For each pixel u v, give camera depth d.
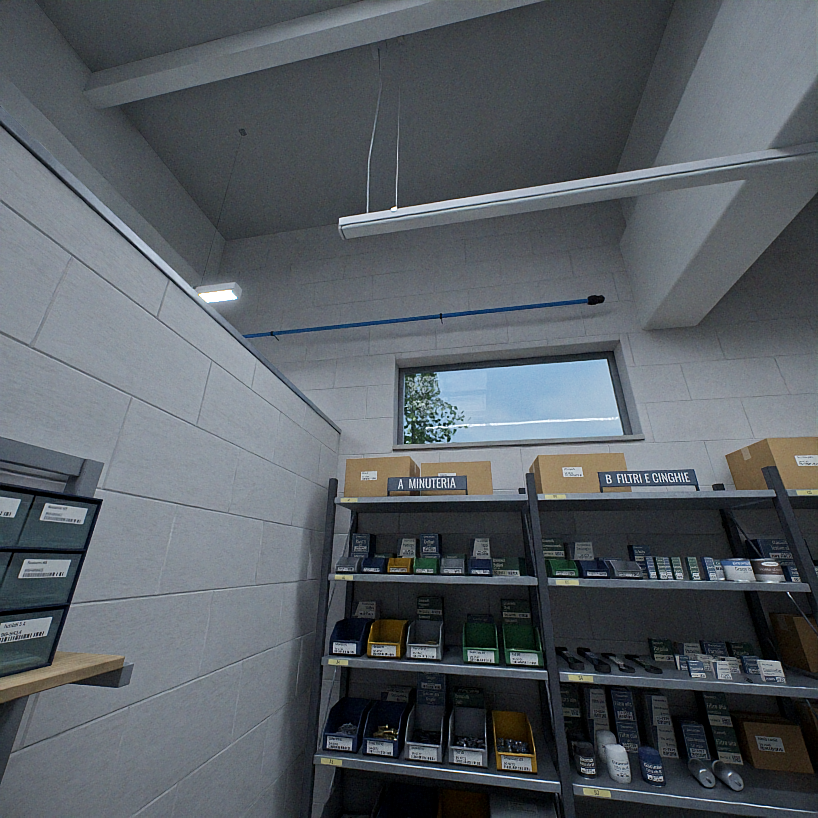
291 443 1.872
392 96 2.443
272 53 2.084
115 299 0.979
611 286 2.598
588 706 1.666
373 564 1.955
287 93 2.435
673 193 1.978
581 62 2.264
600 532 2.042
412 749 1.505
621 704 1.648
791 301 2.321
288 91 2.425
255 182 3.013
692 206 1.824
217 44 2.161
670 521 1.999
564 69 2.298
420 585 2.113
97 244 0.939
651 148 2.348
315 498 2.110
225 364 1.403
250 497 1.506
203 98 2.468
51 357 0.822
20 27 1.967
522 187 3.022
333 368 2.782
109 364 0.951
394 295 2.932
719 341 2.314
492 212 1.543
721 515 1.942
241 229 3.443
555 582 1.606
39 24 2.059
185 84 2.225
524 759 1.429
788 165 1.347
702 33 1.810
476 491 1.872
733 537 1.869
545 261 2.782
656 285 2.212
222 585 1.314
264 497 1.605
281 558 1.712
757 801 1.273
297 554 1.864
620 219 2.797
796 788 1.352
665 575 1.587
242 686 1.387
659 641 1.709
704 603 1.840
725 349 2.287
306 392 2.747
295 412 1.935
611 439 2.195
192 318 1.249
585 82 2.358
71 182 0.877
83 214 0.909
